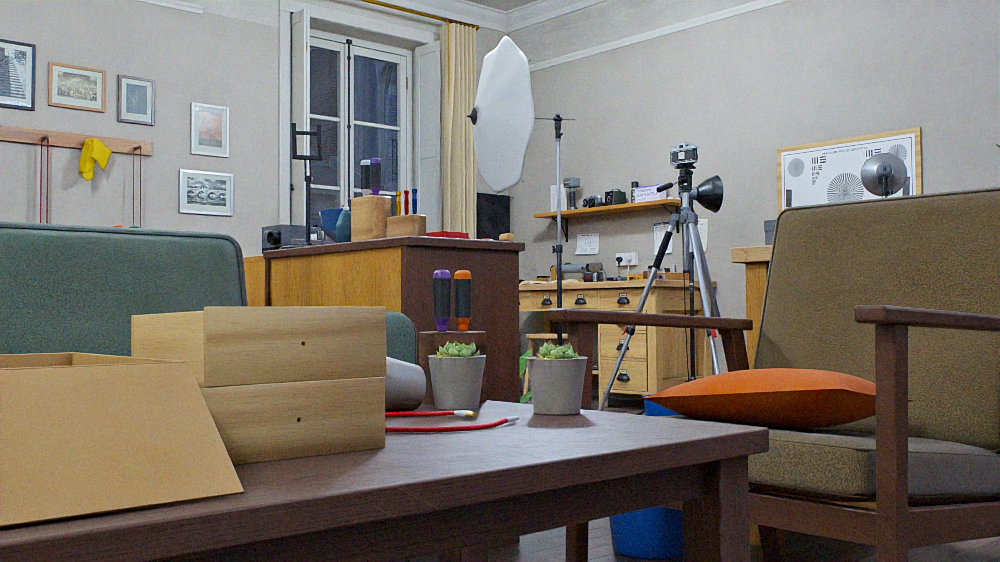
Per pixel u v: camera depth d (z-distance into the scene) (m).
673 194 6.305
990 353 1.830
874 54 5.290
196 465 0.776
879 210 2.092
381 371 1.061
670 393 1.728
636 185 6.465
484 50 7.396
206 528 0.716
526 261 7.341
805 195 5.573
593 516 1.050
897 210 2.061
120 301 2.244
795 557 2.332
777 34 5.748
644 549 2.321
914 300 1.971
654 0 6.457
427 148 6.972
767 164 5.781
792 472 1.499
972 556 2.331
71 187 5.341
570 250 6.995
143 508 0.732
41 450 0.720
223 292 2.421
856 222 2.121
